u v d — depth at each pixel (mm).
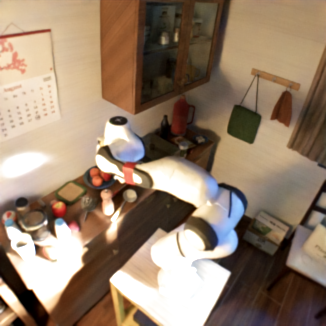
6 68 897
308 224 1865
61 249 1041
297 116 1644
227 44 1787
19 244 970
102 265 1328
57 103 1160
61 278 1056
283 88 1640
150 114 1844
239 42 1723
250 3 1569
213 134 2174
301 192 1815
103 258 1305
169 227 1981
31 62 973
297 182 1810
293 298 1657
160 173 687
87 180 1417
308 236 1672
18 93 978
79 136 1367
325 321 1523
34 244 1038
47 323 1370
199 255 725
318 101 1447
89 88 1292
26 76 979
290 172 1822
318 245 1463
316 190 1729
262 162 1954
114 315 1469
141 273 1074
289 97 1596
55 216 1191
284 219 2001
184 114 1868
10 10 827
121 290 994
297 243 1616
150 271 1088
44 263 970
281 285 1744
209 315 1529
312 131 1517
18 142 1068
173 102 2038
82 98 1280
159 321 899
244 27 1659
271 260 1935
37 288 942
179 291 967
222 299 1632
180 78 1450
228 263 1893
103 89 1331
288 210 1946
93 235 1131
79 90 1244
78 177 1456
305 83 1533
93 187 1367
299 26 1432
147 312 928
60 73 1114
